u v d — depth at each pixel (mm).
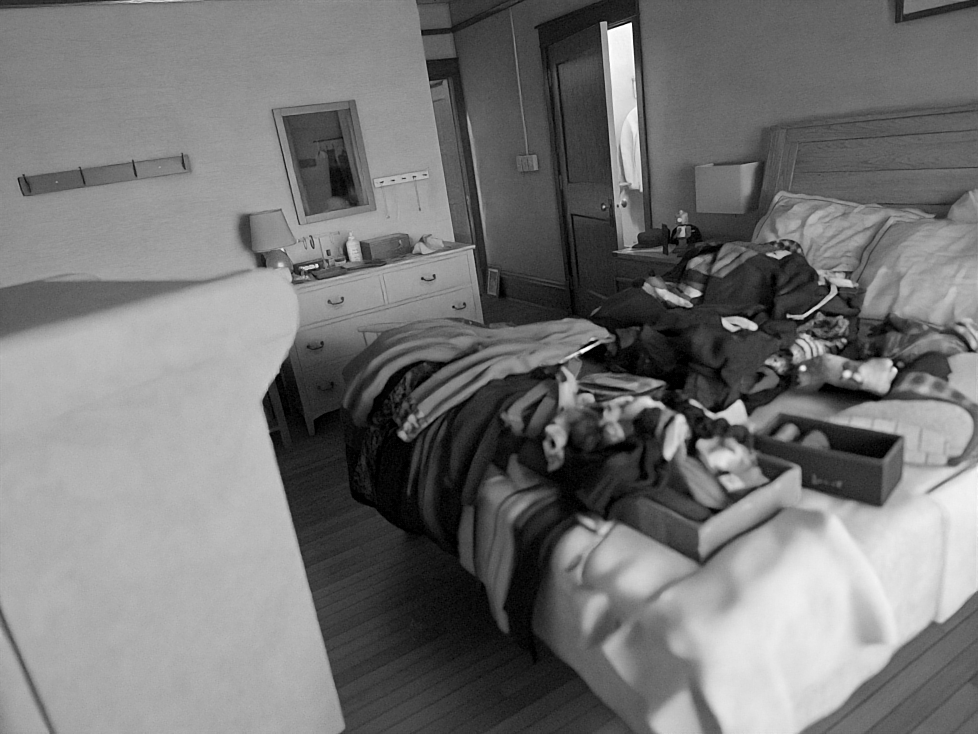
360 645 2132
